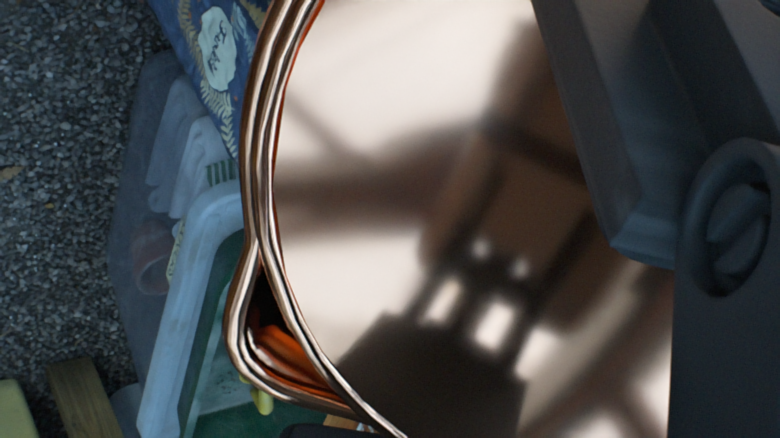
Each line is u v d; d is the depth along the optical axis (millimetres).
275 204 136
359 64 125
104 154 1857
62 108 1744
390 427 156
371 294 141
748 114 86
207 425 1881
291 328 146
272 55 126
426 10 121
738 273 76
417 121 127
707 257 81
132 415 2374
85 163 1856
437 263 137
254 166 133
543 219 132
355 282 140
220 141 1741
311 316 145
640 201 83
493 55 122
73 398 2172
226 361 1802
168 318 1663
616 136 88
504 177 129
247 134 134
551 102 124
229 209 1515
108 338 2251
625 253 89
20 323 2078
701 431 74
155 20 1697
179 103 1664
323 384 160
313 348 148
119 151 1872
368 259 138
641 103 92
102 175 1896
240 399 1913
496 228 133
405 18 121
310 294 143
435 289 139
